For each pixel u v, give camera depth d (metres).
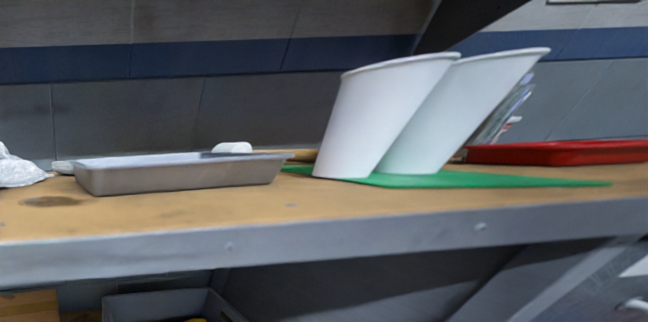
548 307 0.298
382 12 0.564
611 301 0.302
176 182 0.290
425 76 0.243
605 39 0.630
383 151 0.288
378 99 0.264
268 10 0.546
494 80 0.250
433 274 0.378
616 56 0.654
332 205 0.206
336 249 0.192
